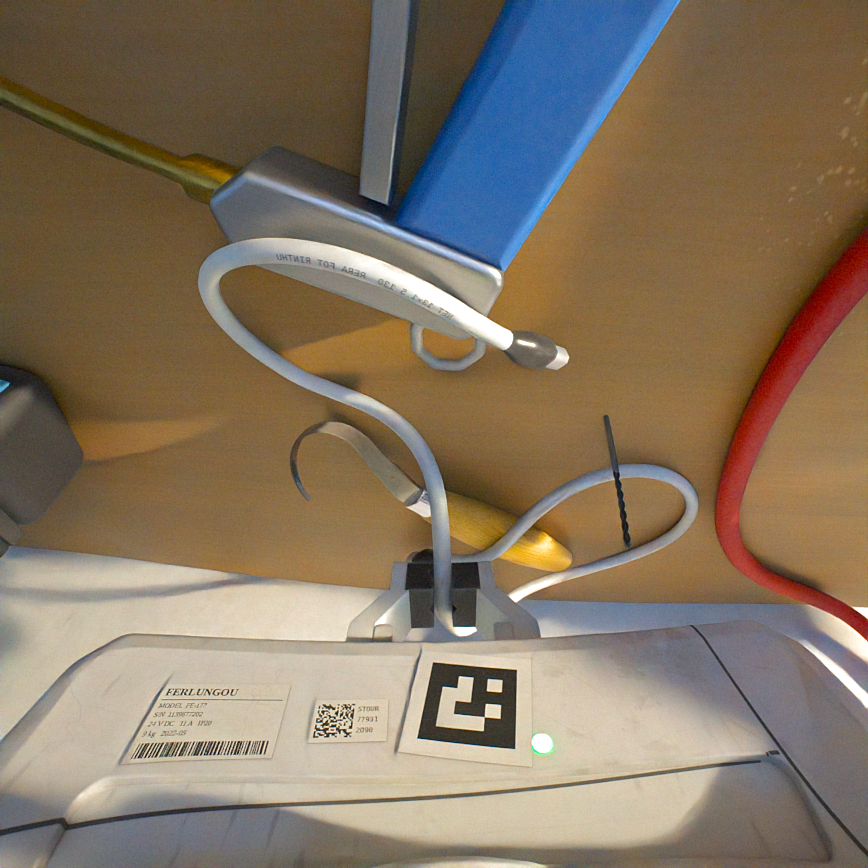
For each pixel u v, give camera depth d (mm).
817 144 102
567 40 76
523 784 84
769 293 132
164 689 99
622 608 325
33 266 146
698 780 83
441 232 108
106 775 82
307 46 96
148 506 274
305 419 197
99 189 124
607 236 126
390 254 112
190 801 80
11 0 97
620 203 118
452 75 99
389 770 84
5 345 176
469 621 156
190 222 131
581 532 249
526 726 93
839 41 89
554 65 79
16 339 173
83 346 173
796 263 124
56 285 151
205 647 112
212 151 115
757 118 99
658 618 319
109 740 88
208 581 344
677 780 83
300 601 335
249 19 93
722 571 276
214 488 248
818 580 279
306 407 191
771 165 106
